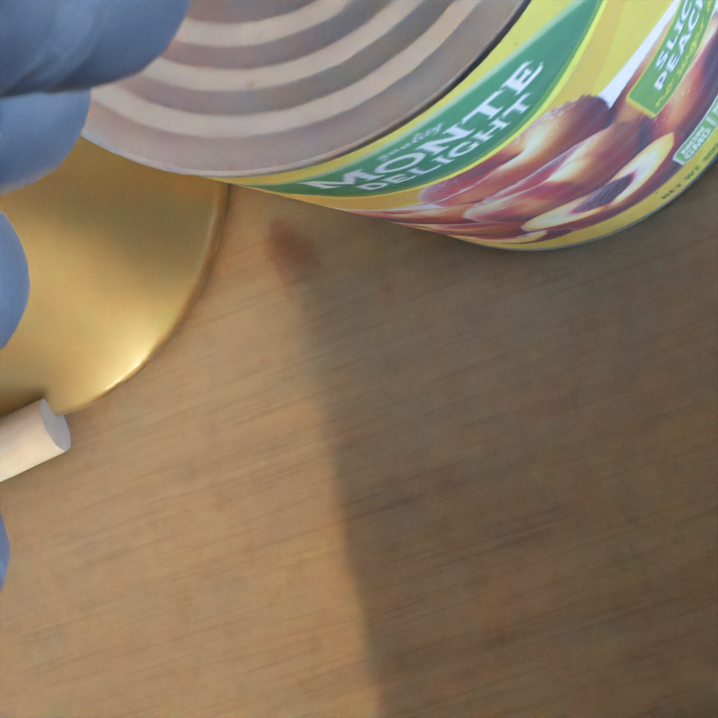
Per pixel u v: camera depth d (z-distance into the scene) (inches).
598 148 8.16
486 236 9.41
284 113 6.61
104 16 3.03
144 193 11.05
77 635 11.69
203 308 11.32
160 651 11.42
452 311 10.60
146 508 11.48
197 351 11.34
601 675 10.18
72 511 11.72
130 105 6.88
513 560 10.42
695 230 9.98
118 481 11.58
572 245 10.15
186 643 11.34
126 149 6.90
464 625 10.54
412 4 6.38
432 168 7.19
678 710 9.99
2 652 11.95
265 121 6.63
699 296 9.97
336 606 10.90
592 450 10.22
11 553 11.93
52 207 11.00
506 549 10.43
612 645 10.16
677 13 7.77
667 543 10.03
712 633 9.91
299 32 6.56
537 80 6.86
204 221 11.10
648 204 9.72
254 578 11.14
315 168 6.65
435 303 10.65
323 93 6.54
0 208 10.98
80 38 3.00
